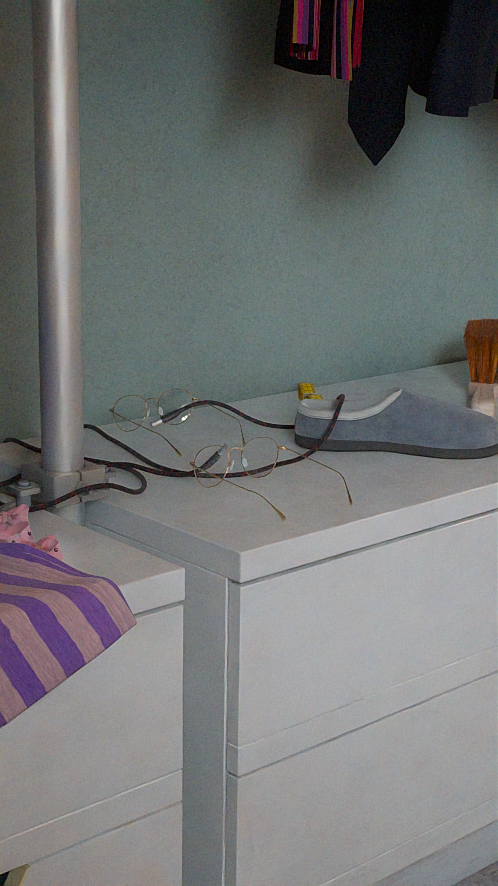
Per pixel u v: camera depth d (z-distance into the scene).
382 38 1.711
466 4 1.572
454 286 2.329
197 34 1.870
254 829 1.434
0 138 1.702
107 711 1.269
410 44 1.699
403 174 2.192
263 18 1.941
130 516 1.469
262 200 2.006
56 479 1.448
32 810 1.233
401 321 2.257
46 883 1.260
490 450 1.689
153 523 1.440
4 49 1.682
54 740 1.234
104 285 1.850
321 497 1.525
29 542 1.297
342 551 1.439
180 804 1.355
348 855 1.547
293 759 1.453
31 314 1.782
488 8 1.599
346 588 1.456
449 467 1.654
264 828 1.444
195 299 1.959
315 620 1.434
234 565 1.351
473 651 1.629
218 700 1.404
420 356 2.306
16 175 1.727
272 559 1.372
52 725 1.229
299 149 2.035
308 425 1.714
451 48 1.577
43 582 1.239
